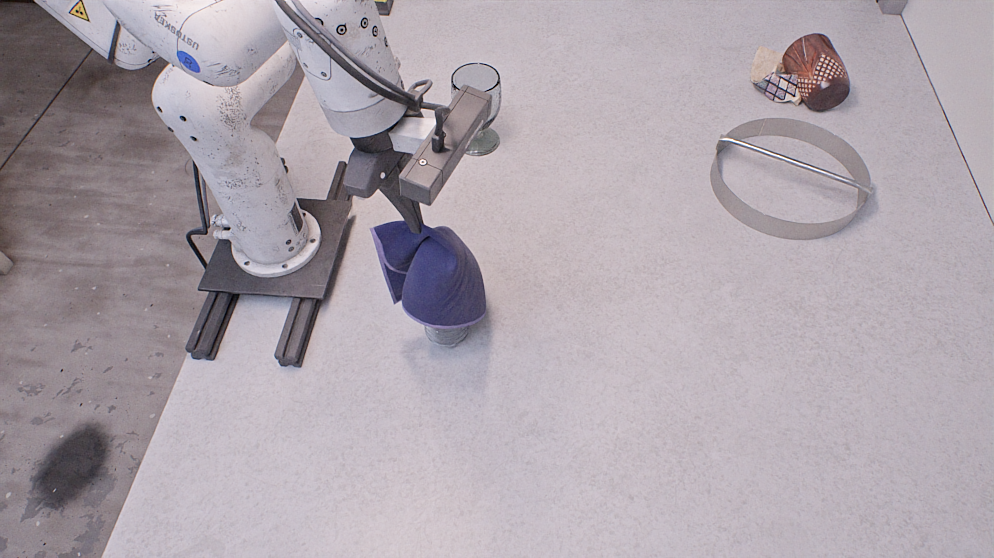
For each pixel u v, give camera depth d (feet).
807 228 3.169
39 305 6.266
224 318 2.994
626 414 2.729
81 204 7.014
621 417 2.722
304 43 1.651
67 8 2.167
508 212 3.386
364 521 2.498
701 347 2.906
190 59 1.662
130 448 5.419
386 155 2.011
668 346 2.912
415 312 2.559
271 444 2.683
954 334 2.919
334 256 3.090
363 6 1.639
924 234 3.250
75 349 5.977
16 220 6.900
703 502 2.515
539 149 3.650
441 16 4.405
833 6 4.385
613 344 2.923
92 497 5.190
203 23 1.602
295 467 2.626
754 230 3.285
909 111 3.772
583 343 2.929
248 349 2.944
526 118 3.800
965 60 3.597
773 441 2.650
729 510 2.496
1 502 5.181
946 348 2.880
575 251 3.230
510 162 3.595
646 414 2.728
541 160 3.599
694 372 2.836
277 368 2.886
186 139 2.397
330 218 3.227
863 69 3.998
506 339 2.949
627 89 3.932
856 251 3.197
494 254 3.229
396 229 2.406
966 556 2.385
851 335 2.927
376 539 2.459
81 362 5.898
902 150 3.591
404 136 1.918
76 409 5.632
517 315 3.021
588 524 2.476
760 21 4.303
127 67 2.311
